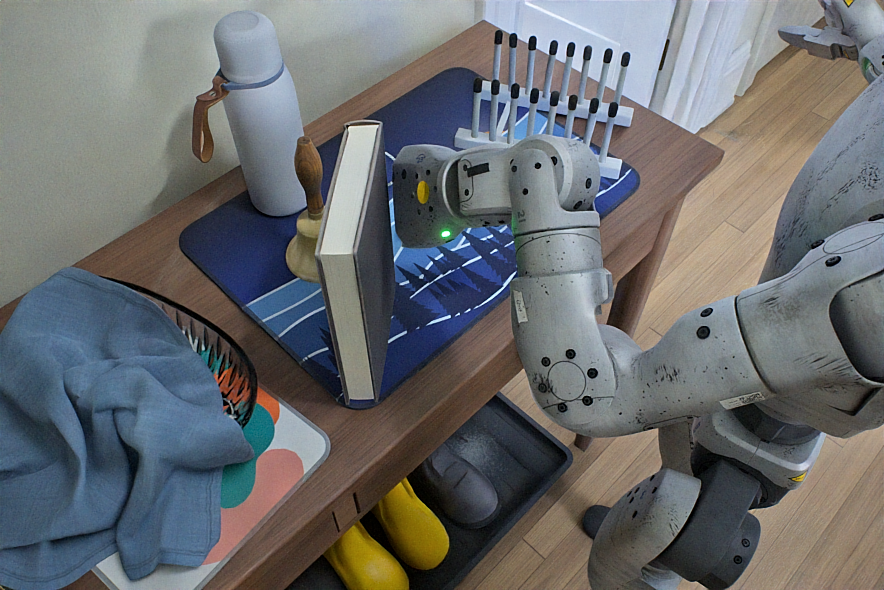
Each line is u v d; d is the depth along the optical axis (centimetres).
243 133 75.1
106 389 60.7
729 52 196.0
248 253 81.7
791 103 222.3
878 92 50.8
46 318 68.8
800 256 49.8
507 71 101.8
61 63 70.9
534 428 155.4
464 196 54.2
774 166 206.0
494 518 143.6
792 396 59.5
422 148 60.7
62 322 69.6
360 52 99.2
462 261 80.9
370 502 78.8
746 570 140.2
